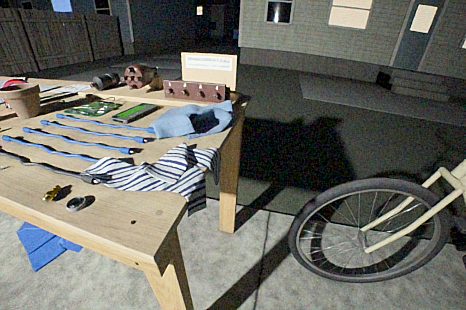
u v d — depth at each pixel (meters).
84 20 6.987
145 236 0.270
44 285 0.855
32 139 0.477
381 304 0.873
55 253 0.992
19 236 1.053
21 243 1.020
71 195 0.322
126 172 0.383
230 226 1.194
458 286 0.930
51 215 0.282
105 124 0.558
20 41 5.251
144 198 0.332
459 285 0.934
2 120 0.573
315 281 0.978
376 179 0.650
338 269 1.034
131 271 0.970
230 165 0.968
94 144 0.462
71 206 0.293
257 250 1.132
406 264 0.822
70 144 0.465
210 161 0.433
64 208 0.297
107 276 0.933
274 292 0.931
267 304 0.882
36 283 0.857
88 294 0.850
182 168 0.397
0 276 0.857
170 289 0.437
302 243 1.178
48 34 5.971
